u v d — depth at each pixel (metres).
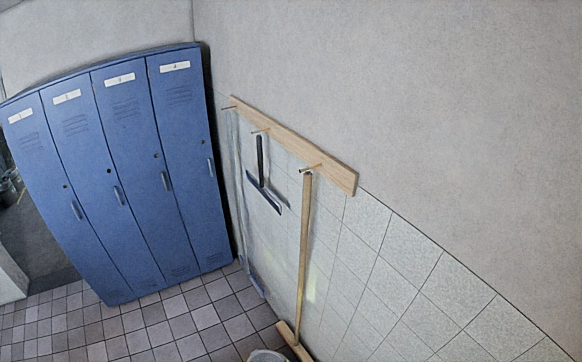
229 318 1.790
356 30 0.482
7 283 1.367
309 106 0.721
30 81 1.039
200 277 2.101
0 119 0.725
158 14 1.355
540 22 0.182
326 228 0.837
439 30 0.331
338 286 0.878
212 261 2.019
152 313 1.753
